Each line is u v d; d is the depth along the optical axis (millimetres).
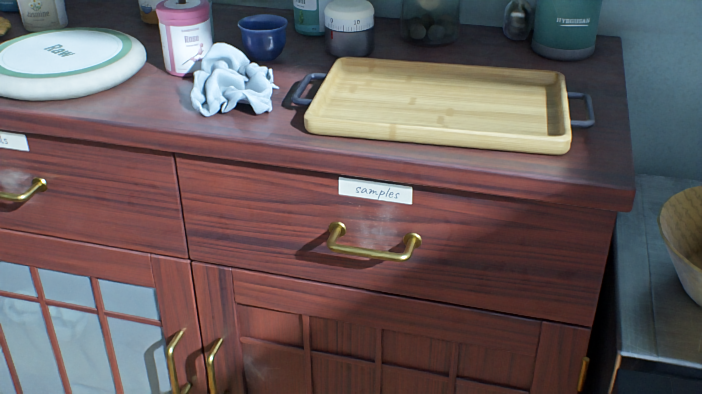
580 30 895
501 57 930
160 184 822
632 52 1004
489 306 788
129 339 979
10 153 858
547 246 732
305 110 803
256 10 1091
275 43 901
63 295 970
